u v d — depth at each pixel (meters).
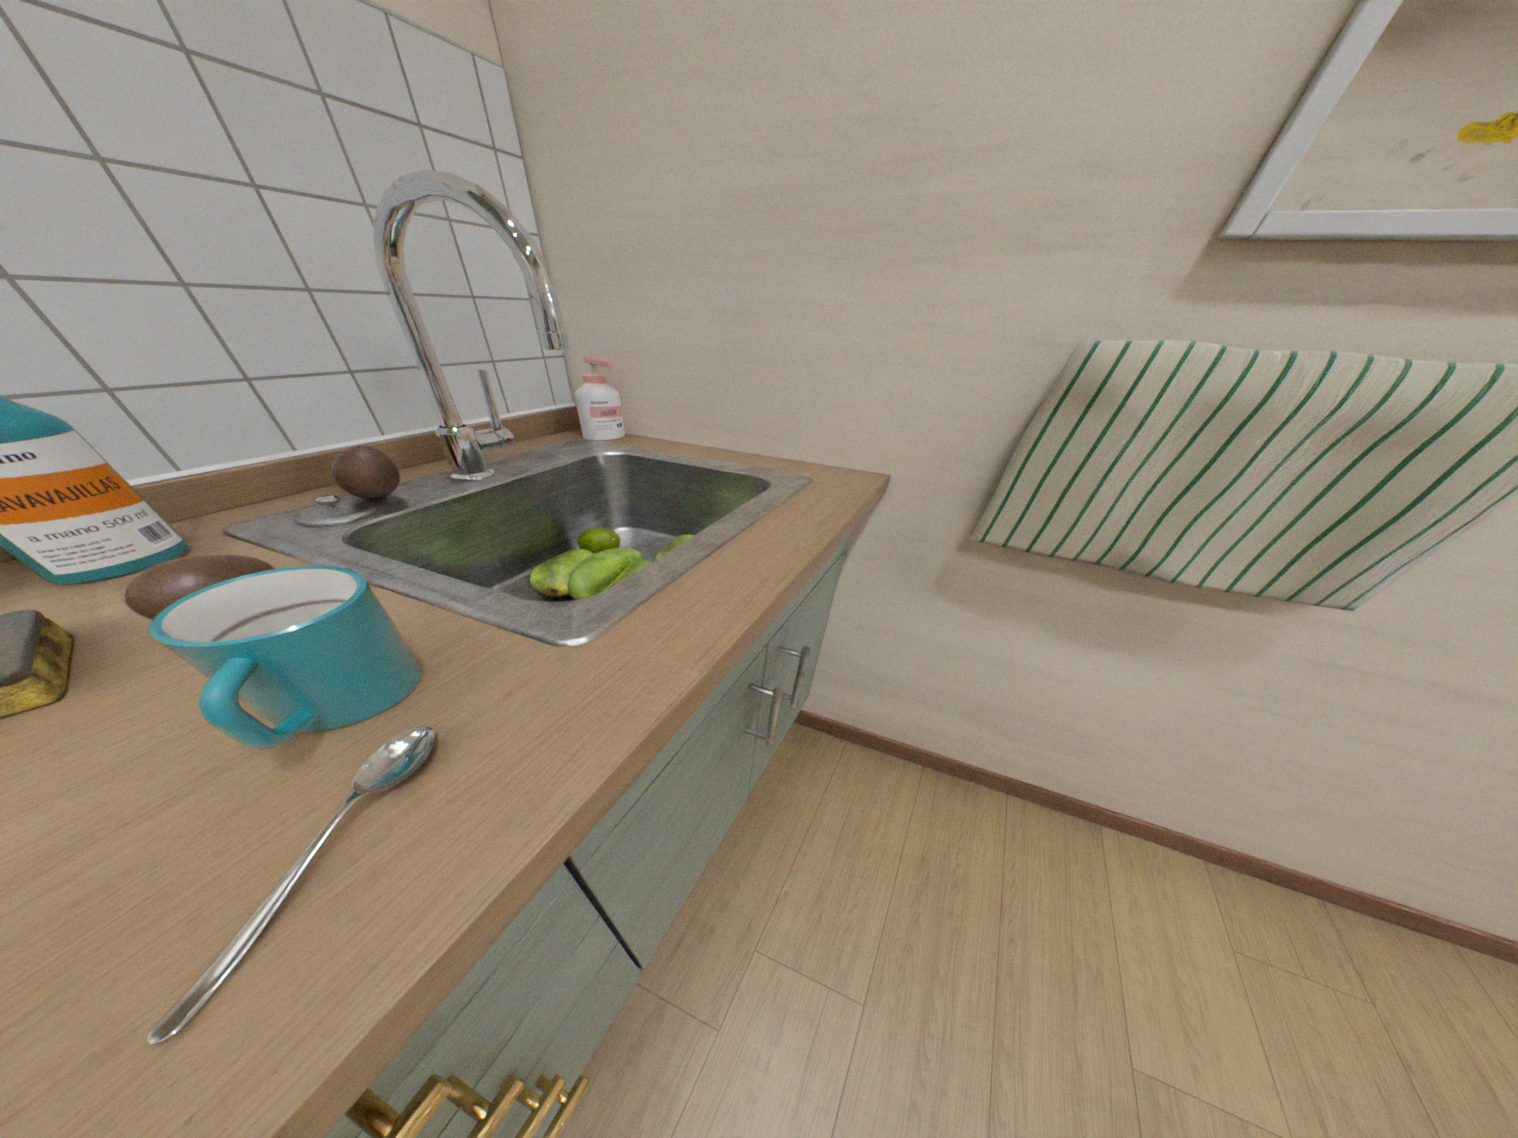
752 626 0.378
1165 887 0.947
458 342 0.662
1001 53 0.435
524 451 0.741
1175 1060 0.724
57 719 0.263
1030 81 0.439
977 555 0.766
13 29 0.327
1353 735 0.715
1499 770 0.665
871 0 0.445
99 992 0.164
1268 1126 0.668
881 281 0.582
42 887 0.191
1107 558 0.631
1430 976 0.835
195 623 0.238
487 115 0.591
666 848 0.545
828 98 0.498
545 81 0.585
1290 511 0.523
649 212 0.633
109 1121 0.139
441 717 0.277
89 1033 0.155
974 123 0.469
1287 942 0.871
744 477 0.707
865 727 1.184
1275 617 0.652
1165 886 0.949
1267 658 0.691
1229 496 0.521
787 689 0.867
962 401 0.631
